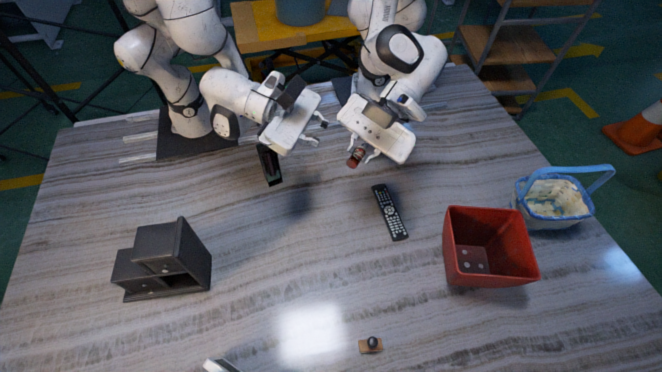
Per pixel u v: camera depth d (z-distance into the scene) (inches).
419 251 36.98
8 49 42.92
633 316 32.67
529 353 30.85
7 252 69.74
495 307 33.32
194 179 43.27
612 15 123.94
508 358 30.62
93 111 95.51
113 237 38.41
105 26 123.19
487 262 35.98
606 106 94.43
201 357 30.94
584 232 38.14
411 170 43.76
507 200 40.83
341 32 75.84
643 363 30.26
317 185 42.49
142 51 34.23
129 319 33.02
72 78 104.78
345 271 35.70
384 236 38.12
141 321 32.89
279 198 41.37
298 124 29.71
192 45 26.58
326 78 103.39
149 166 44.65
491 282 30.55
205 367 27.77
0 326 32.76
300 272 35.69
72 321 32.96
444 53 28.23
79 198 41.69
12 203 77.03
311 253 36.97
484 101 51.67
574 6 128.22
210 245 37.68
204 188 42.40
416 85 28.32
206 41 26.66
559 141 86.67
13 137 89.68
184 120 44.15
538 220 34.97
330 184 42.56
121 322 32.86
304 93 31.75
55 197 41.82
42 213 40.44
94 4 133.31
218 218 39.76
